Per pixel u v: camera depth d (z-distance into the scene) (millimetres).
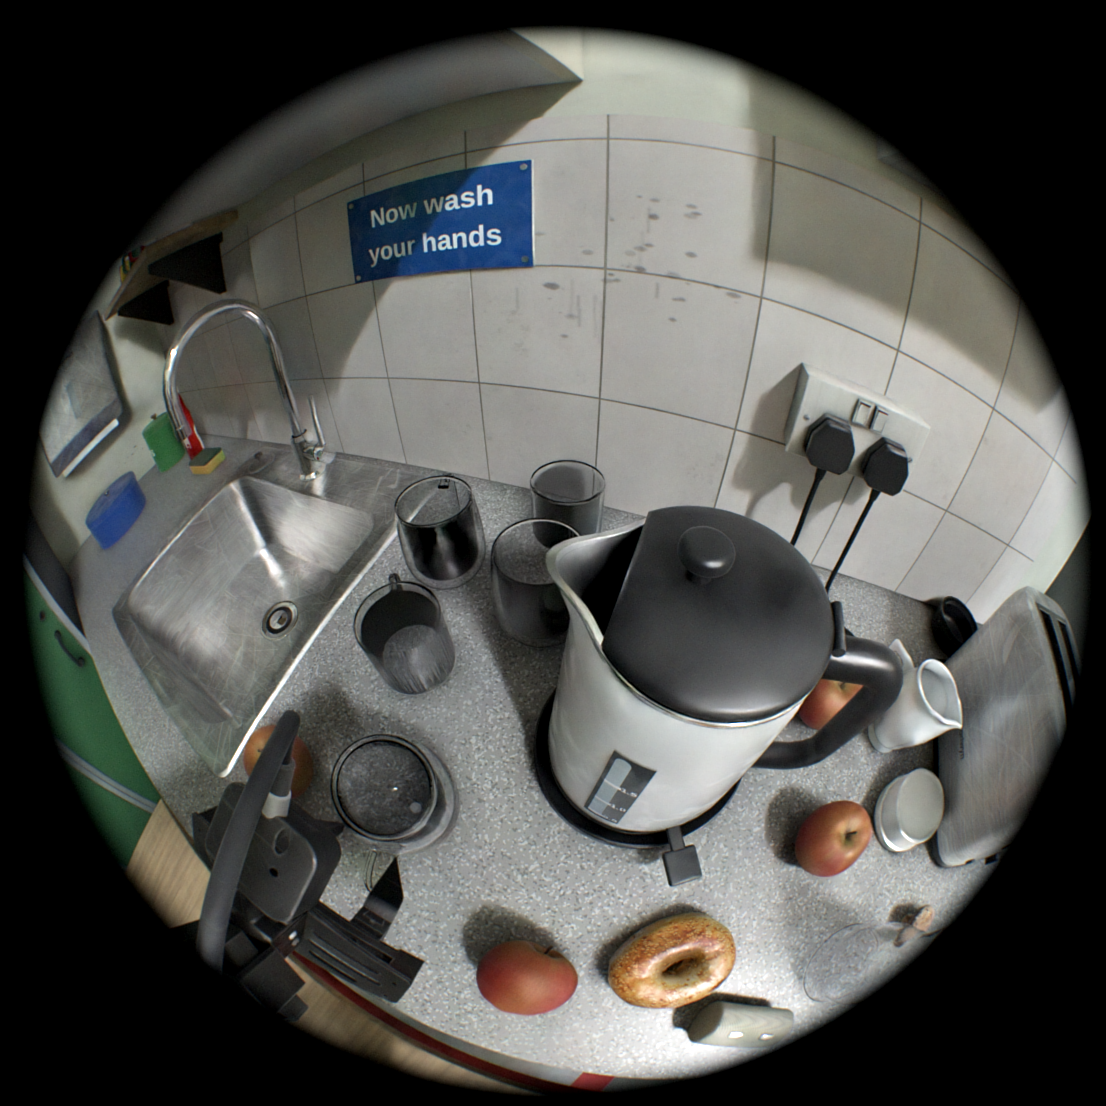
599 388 431
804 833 226
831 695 288
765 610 157
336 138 219
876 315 245
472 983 178
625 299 347
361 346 487
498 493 570
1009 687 181
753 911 213
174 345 278
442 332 439
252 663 552
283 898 81
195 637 574
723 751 150
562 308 376
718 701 135
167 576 512
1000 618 226
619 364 402
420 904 227
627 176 247
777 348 321
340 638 405
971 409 239
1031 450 204
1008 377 182
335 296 433
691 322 340
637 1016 153
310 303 450
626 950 190
